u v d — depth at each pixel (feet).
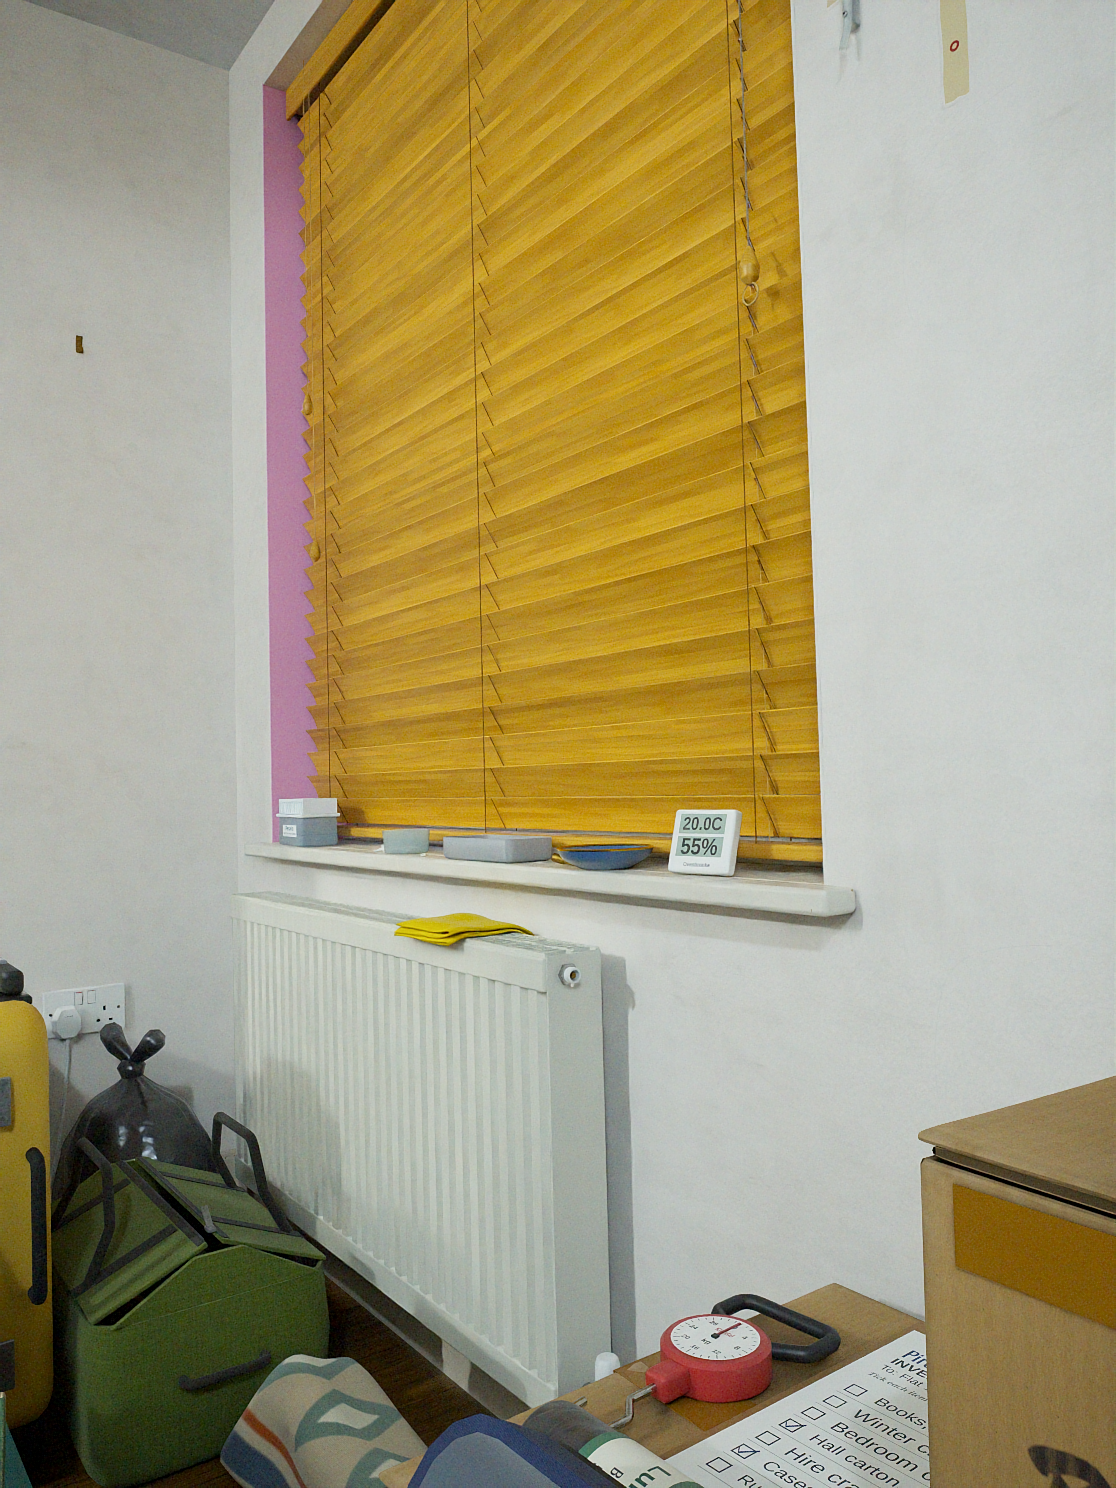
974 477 2.956
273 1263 4.624
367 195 6.439
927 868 3.074
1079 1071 2.715
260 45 7.214
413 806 5.984
